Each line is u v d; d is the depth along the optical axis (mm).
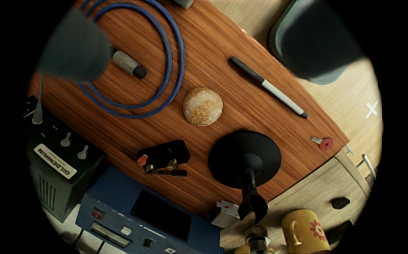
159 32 195
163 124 262
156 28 197
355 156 1238
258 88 219
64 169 226
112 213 257
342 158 258
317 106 220
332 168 266
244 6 872
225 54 204
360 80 959
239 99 229
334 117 1110
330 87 1018
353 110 1064
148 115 250
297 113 228
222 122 249
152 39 204
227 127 252
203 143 270
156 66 220
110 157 311
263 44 957
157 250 305
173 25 188
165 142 278
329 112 1098
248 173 235
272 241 392
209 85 224
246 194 204
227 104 234
